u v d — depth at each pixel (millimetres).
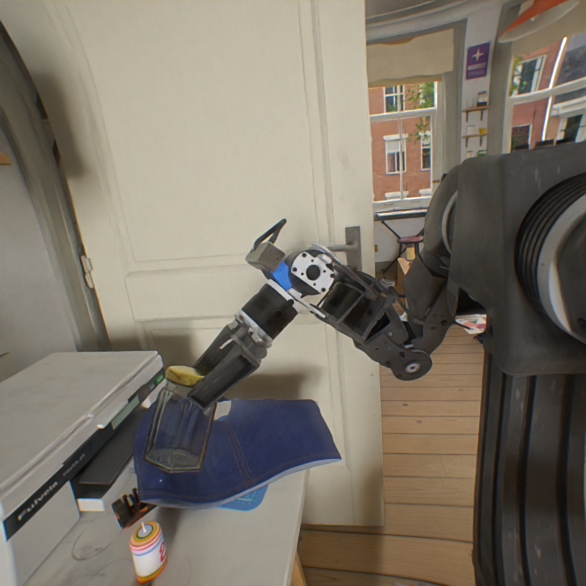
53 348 1018
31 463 528
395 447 1724
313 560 1245
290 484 633
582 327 198
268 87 936
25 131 957
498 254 258
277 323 429
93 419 640
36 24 962
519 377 301
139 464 628
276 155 985
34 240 974
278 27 891
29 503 525
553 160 235
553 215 215
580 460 320
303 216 1025
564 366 251
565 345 243
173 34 925
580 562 350
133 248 1122
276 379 1200
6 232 901
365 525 1336
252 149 988
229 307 1135
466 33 3873
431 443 1723
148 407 815
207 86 953
